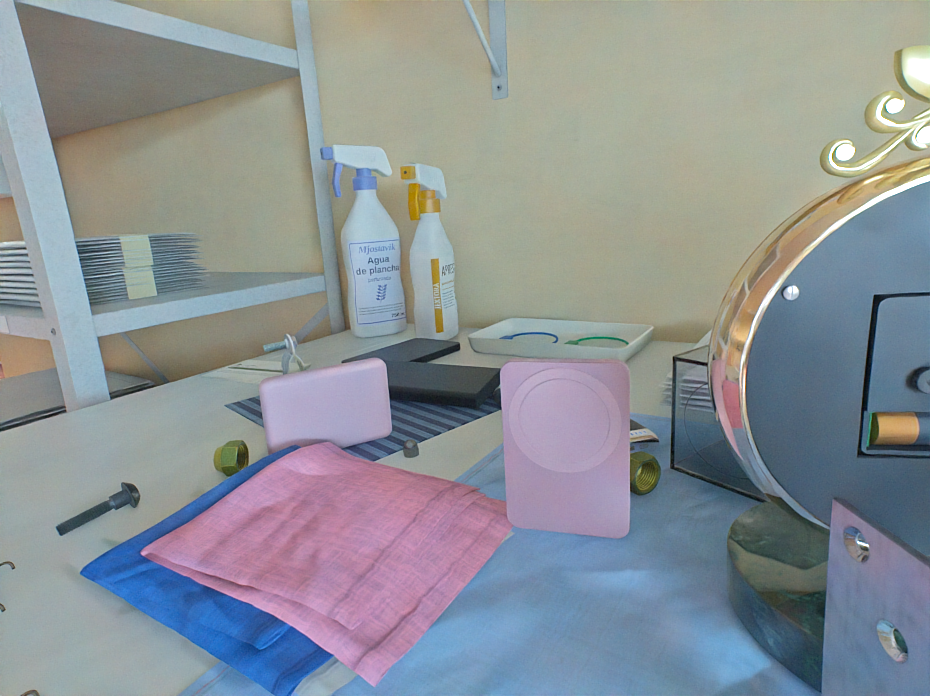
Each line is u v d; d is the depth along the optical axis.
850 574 0.156
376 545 0.281
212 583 0.262
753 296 0.198
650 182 0.700
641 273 0.731
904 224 0.185
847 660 0.161
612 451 0.287
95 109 1.143
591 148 0.731
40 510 0.379
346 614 0.238
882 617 0.147
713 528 0.304
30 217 0.635
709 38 0.635
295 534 0.293
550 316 0.816
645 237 0.718
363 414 0.436
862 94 0.576
